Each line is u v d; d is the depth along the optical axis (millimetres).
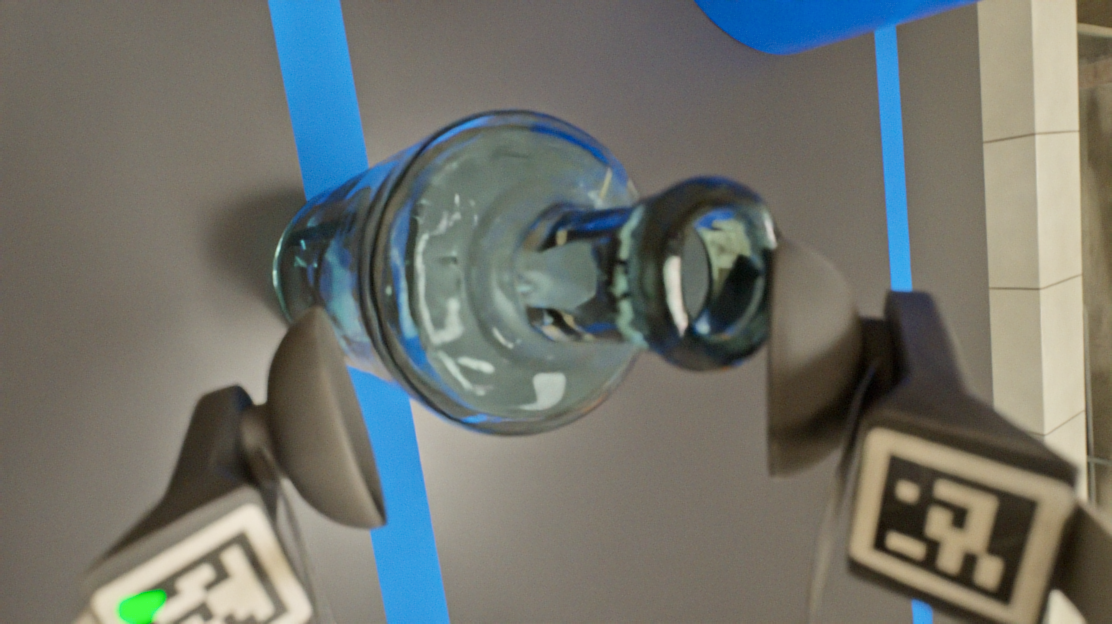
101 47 205
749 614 386
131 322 212
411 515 267
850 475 437
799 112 393
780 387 84
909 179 463
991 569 66
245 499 76
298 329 98
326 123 243
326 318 116
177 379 219
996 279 632
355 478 91
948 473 66
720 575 371
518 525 295
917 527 70
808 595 417
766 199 380
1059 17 600
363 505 93
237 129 226
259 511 77
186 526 72
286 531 240
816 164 404
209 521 74
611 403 322
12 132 194
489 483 286
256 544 77
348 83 246
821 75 404
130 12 208
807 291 87
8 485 196
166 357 217
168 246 216
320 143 242
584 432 314
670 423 345
